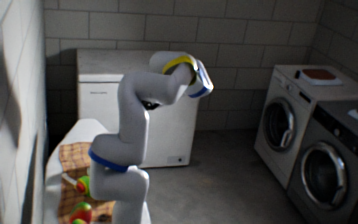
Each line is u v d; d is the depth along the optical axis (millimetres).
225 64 3429
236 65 3462
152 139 2910
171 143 2971
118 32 3050
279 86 3070
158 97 1049
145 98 1080
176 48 3238
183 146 3014
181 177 3031
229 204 2809
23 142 1432
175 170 3104
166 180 2976
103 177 1077
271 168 3215
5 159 1021
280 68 3067
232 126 3788
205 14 3154
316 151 2548
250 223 2658
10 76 1131
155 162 3023
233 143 3577
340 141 2365
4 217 998
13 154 1170
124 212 1121
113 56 2884
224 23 3234
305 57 3603
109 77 2574
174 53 1139
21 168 1357
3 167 989
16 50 1276
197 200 2809
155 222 2565
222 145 3524
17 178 1248
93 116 2692
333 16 3246
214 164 3240
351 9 3040
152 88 1051
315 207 2611
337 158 2338
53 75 3092
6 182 1030
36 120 2021
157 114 2812
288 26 3398
